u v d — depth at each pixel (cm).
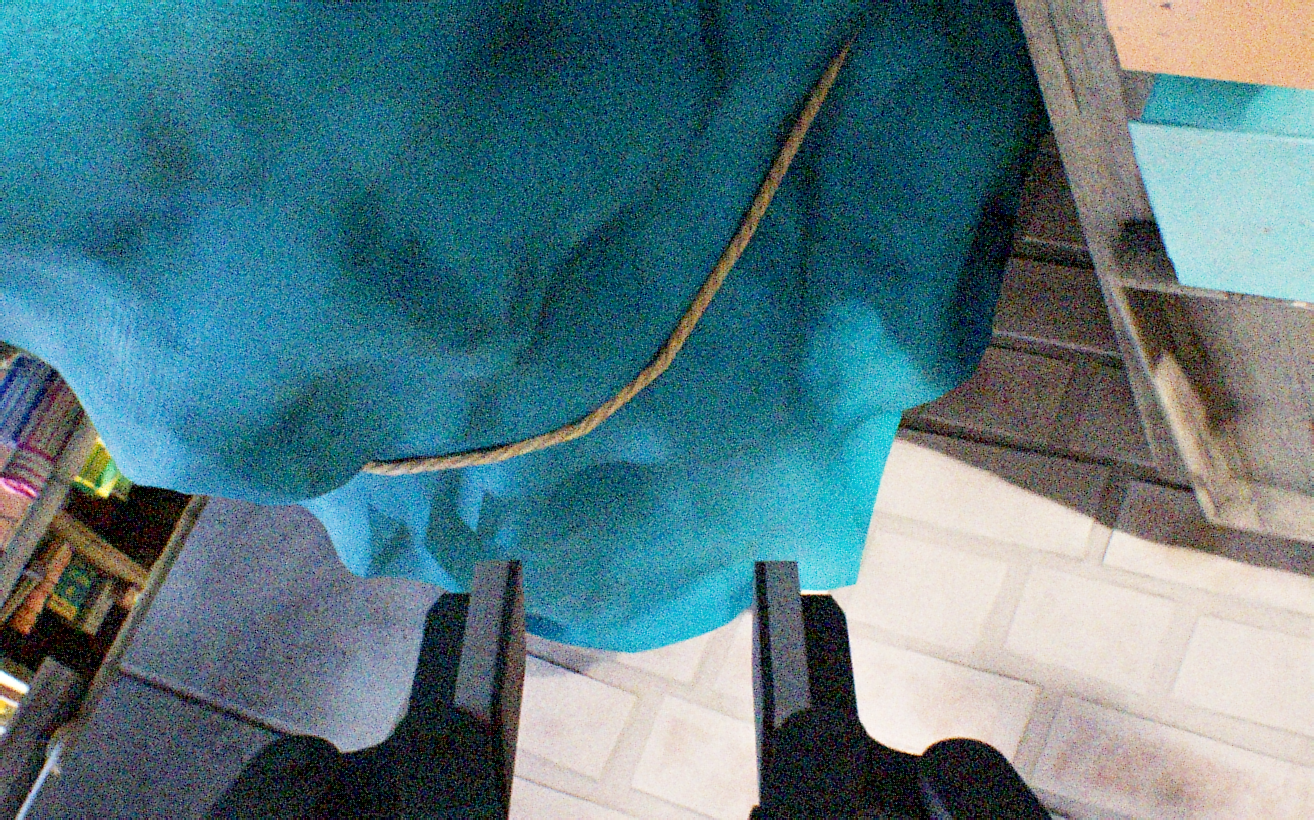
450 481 107.8
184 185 78.3
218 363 85.6
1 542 505.5
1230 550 132.4
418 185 83.9
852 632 140.1
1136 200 101.5
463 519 109.2
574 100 89.4
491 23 81.2
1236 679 127.9
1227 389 114.3
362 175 82.1
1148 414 123.4
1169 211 89.0
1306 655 127.0
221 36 72.3
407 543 111.9
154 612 162.4
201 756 153.4
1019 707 132.4
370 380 95.3
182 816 150.7
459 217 85.8
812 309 118.8
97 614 575.7
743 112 104.2
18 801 316.7
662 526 117.4
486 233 86.7
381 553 110.9
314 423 95.7
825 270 119.1
